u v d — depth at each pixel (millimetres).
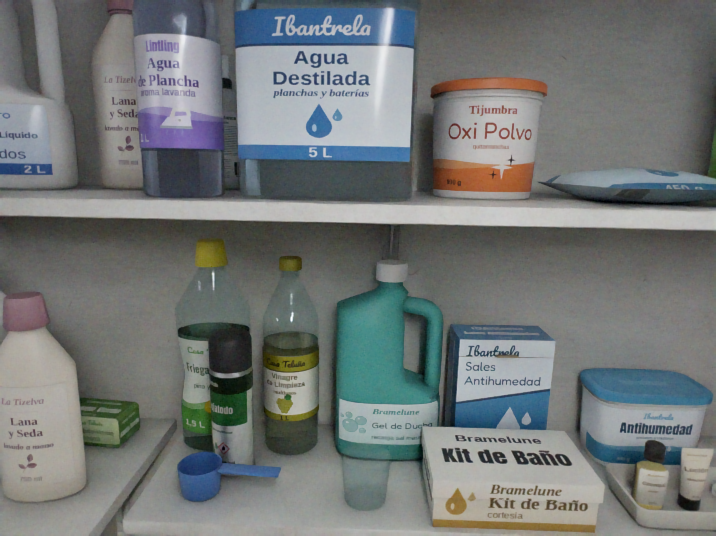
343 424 711
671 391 696
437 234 751
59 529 572
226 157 666
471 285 765
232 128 664
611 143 718
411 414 697
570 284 760
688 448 608
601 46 692
